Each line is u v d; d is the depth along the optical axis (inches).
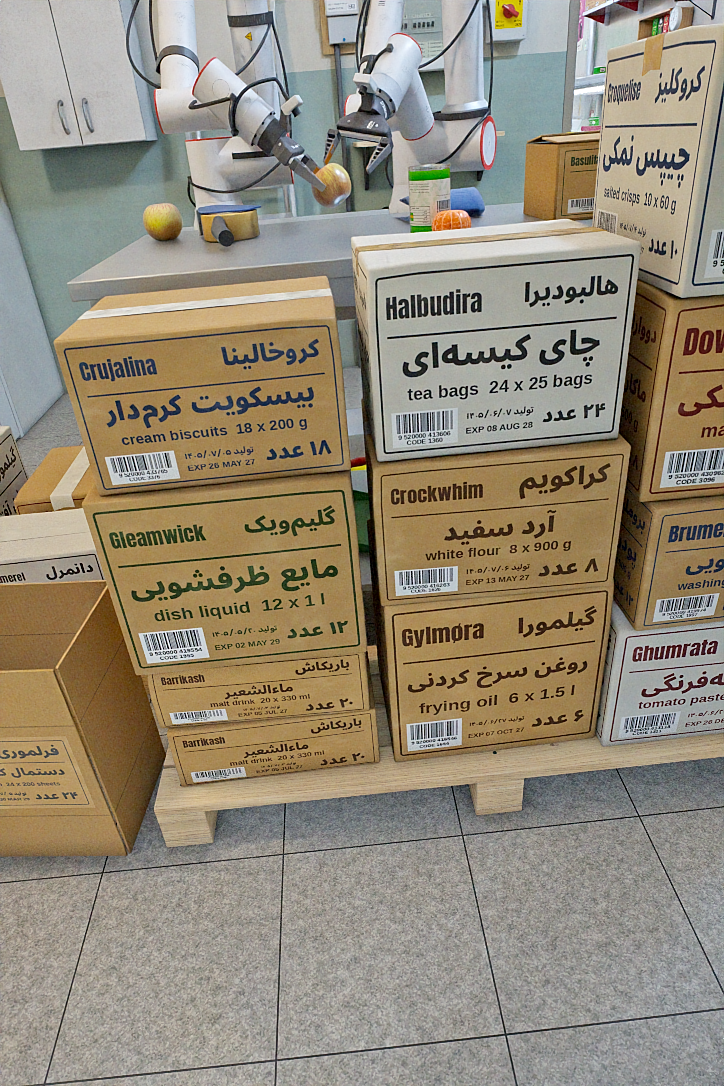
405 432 34.18
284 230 57.01
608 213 37.19
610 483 35.71
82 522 56.99
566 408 34.17
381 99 54.16
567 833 44.85
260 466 34.67
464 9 59.75
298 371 32.39
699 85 27.53
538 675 42.86
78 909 42.67
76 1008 37.68
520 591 38.96
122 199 119.38
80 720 39.79
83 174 117.03
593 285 31.23
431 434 34.33
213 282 42.50
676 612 39.87
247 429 33.56
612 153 35.92
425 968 38.25
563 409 34.18
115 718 44.42
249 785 45.12
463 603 39.57
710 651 41.96
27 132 105.48
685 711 44.47
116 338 30.89
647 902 40.54
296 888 42.90
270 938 40.31
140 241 57.75
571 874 42.40
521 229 36.72
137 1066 35.07
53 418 122.98
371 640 63.26
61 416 123.60
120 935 41.07
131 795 46.35
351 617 39.17
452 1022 35.83
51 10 98.47
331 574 37.55
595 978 37.16
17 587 45.28
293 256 44.29
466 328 31.74
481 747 45.79
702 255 29.86
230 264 43.30
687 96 28.41
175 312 34.16
